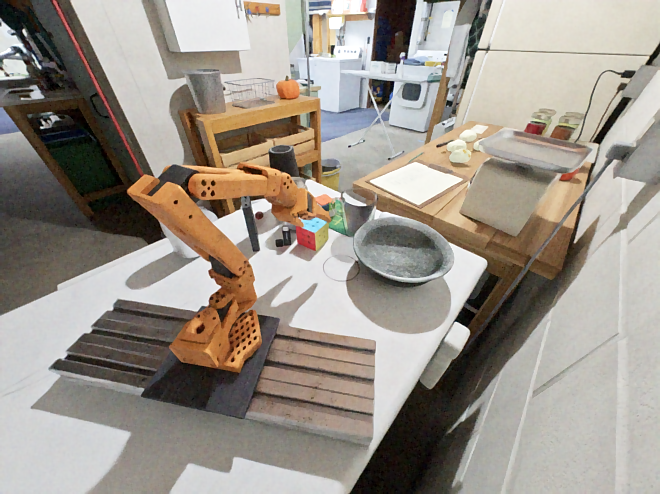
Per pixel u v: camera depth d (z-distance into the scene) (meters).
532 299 0.750
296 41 1.913
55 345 0.401
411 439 0.993
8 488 0.275
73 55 1.362
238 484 0.279
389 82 5.949
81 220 2.135
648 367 0.217
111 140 1.873
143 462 0.292
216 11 1.295
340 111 5.157
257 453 0.300
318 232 0.557
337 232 0.638
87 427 0.318
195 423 0.322
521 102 1.367
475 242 0.652
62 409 0.333
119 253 1.819
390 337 0.417
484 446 0.459
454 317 0.456
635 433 0.194
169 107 1.452
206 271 0.529
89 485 0.277
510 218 0.619
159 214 0.226
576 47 1.150
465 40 2.137
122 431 0.315
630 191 0.498
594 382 0.273
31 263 1.733
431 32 4.083
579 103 1.224
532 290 0.832
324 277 0.519
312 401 0.308
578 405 0.277
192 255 0.549
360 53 4.865
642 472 0.173
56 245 1.881
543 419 0.327
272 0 1.600
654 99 0.736
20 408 0.333
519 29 1.245
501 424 0.445
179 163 1.623
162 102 1.417
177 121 1.512
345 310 0.457
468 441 0.563
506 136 0.682
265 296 0.480
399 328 0.430
